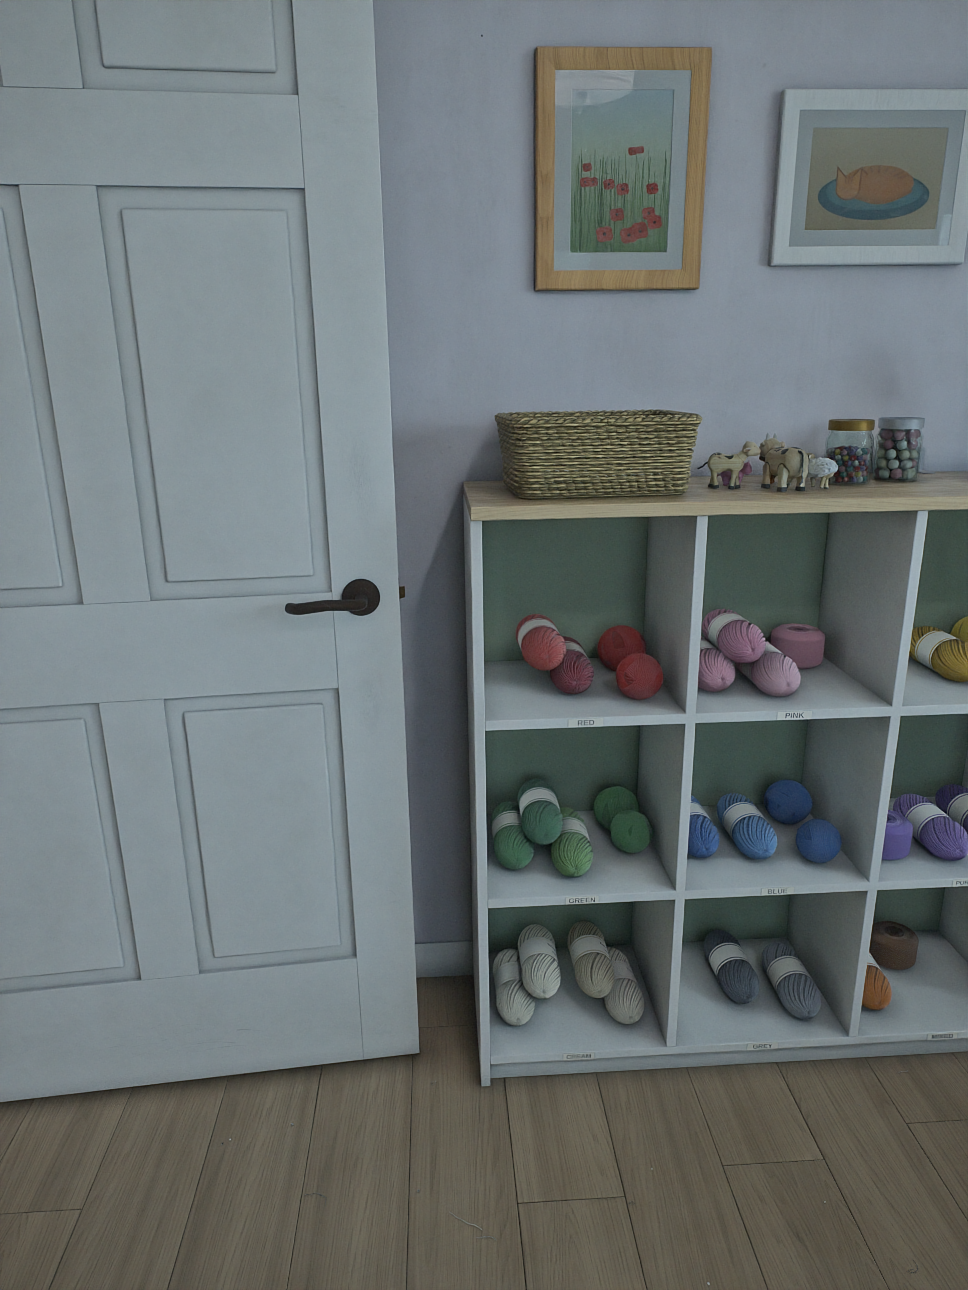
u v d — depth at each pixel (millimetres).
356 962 1715
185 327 1345
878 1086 1715
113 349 1338
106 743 1515
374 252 1350
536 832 1648
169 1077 1730
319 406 1405
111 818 1565
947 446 1759
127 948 1644
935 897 2044
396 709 1573
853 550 1661
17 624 1435
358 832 1633
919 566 1463
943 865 1692
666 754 1656
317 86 1275
